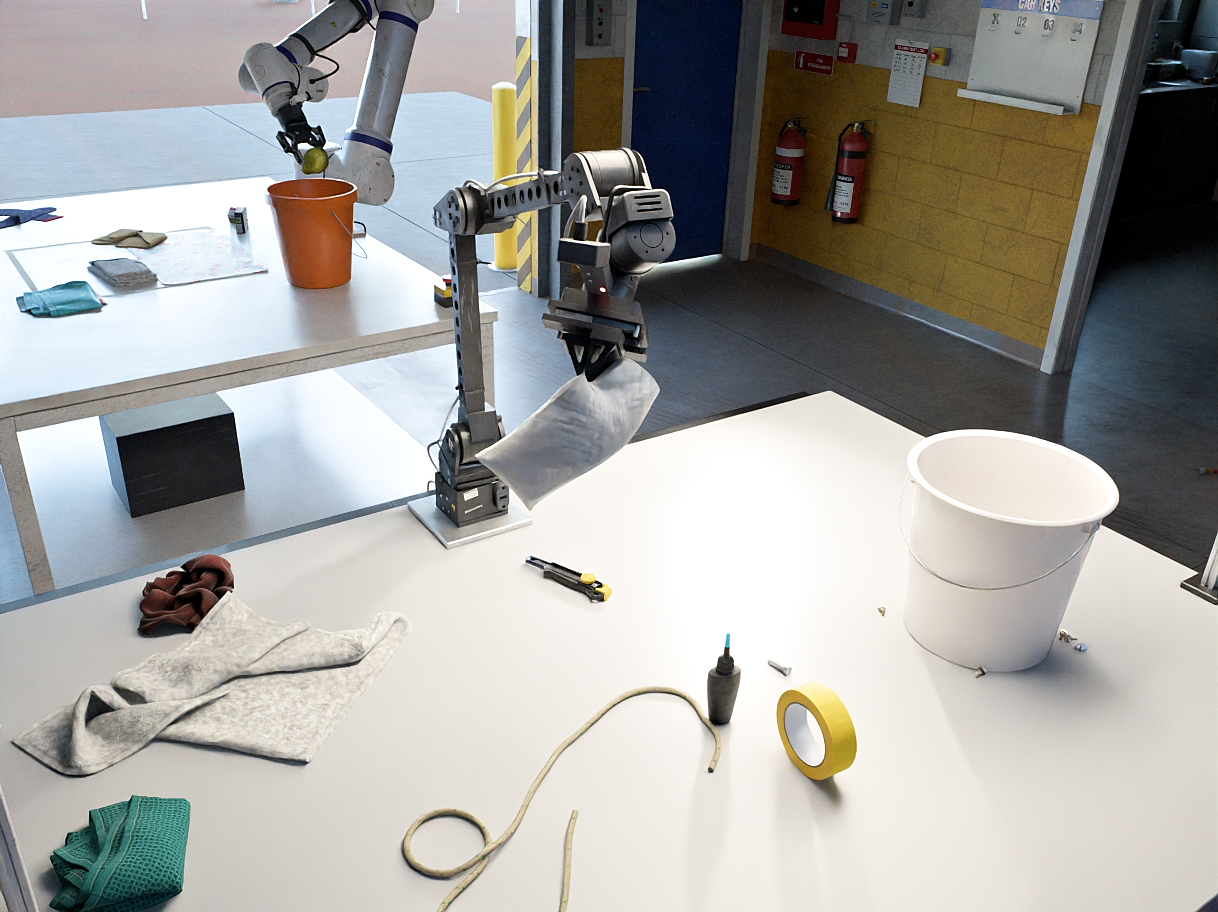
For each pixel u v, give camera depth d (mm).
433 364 4819
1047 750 1360
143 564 2877
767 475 2008
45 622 1528
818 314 5612
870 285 5774
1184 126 7537
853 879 1166
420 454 3510
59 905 1078
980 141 4995
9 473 2427
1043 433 4378
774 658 1511
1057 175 4708
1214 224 7665
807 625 1584
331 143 3565
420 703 1400
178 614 1514
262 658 1448
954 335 5373
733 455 2078
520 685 1439
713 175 6263
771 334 5317
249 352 2671
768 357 5035
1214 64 7730
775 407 2290
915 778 1307
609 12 5203
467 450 1699
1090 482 1503
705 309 5623
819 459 2075
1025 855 1204
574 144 5467
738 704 1420
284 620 1552
